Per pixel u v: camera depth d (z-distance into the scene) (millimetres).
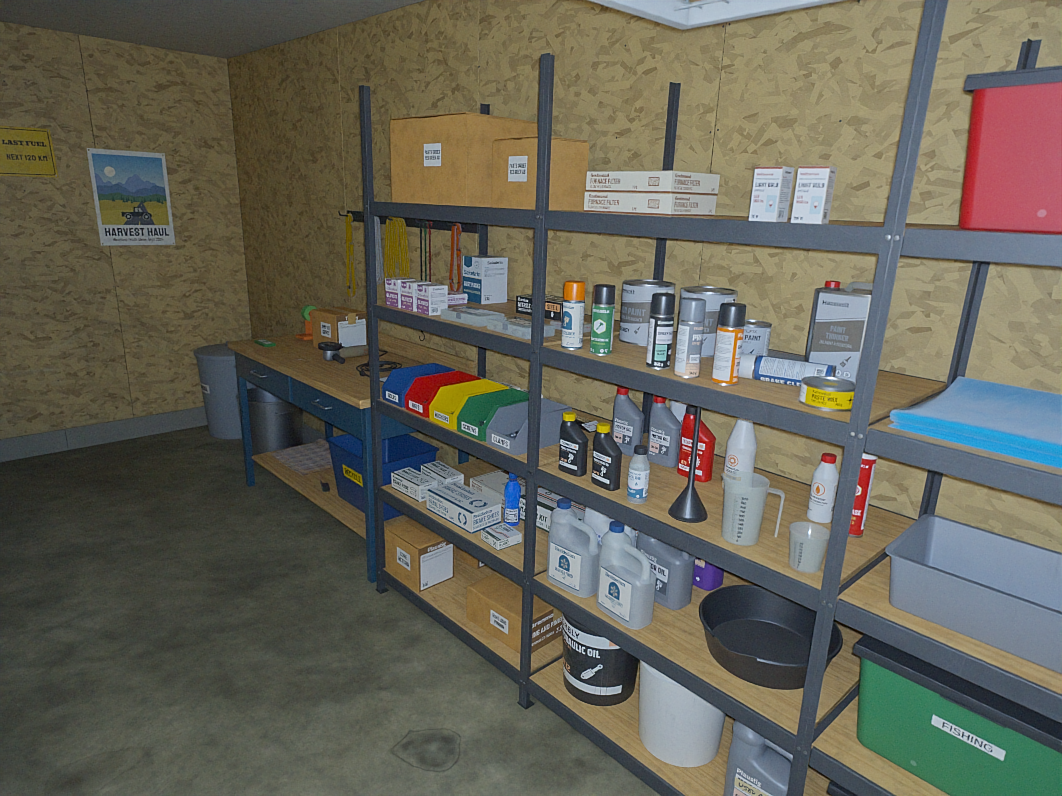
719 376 1733
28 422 4541
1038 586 1543
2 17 3933
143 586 3162
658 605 2213
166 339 4985
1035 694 1292
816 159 2020
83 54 4301
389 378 2904
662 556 2173
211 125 4867
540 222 2012
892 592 1514
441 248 3415
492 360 3273
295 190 4442
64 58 4243
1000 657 1368
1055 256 1159
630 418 2328
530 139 2112
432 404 2657
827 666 1874
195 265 5003
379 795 2111
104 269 4630
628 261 2582
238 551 3489
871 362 1398
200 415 5271
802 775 1685
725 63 2174
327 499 3644
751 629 2100
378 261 3767
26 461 4519
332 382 3224
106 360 4760
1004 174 1266
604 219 1840
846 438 1462
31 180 4267
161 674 2600
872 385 1404
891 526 1911
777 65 2057
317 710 2443
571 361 2021
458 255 3231
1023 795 1423
